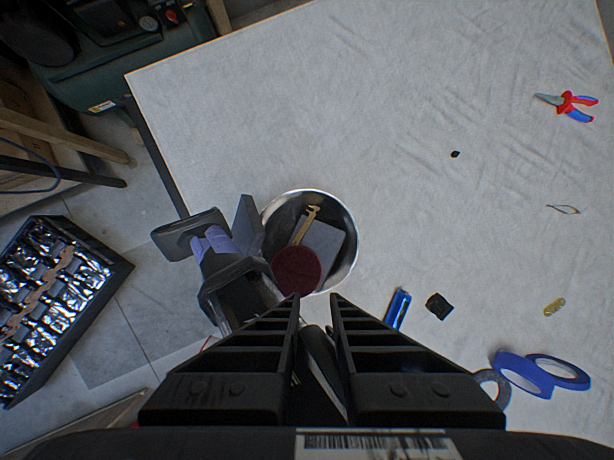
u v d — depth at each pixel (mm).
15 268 1132
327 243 515
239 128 569
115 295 1304
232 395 62
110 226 1278
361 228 606
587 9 608
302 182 588
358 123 588
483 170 618
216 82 559
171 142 561
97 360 1321
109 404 1332
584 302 664
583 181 639
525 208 633
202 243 239
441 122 602
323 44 570
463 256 630
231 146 571
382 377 67
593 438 696
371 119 589
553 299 657
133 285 1307
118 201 1272
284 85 570
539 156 626
